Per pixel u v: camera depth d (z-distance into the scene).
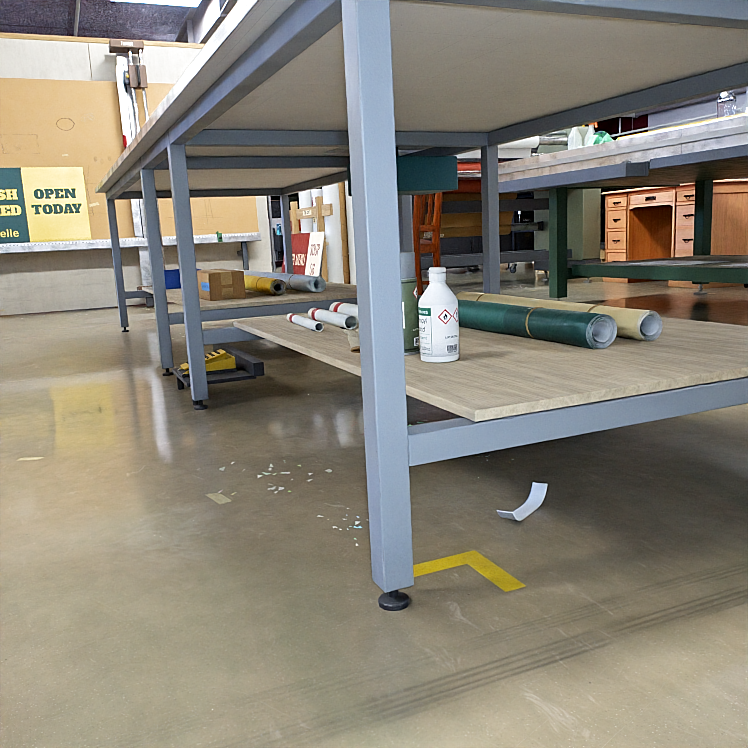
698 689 0.802
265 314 3.027
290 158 2.970
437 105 1.956
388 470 0.961
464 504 1.380
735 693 0.792
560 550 1.164
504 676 0.843
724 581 1.038
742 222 5.449
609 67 1.588
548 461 1.609
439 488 1.473
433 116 2.137
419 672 0.859
